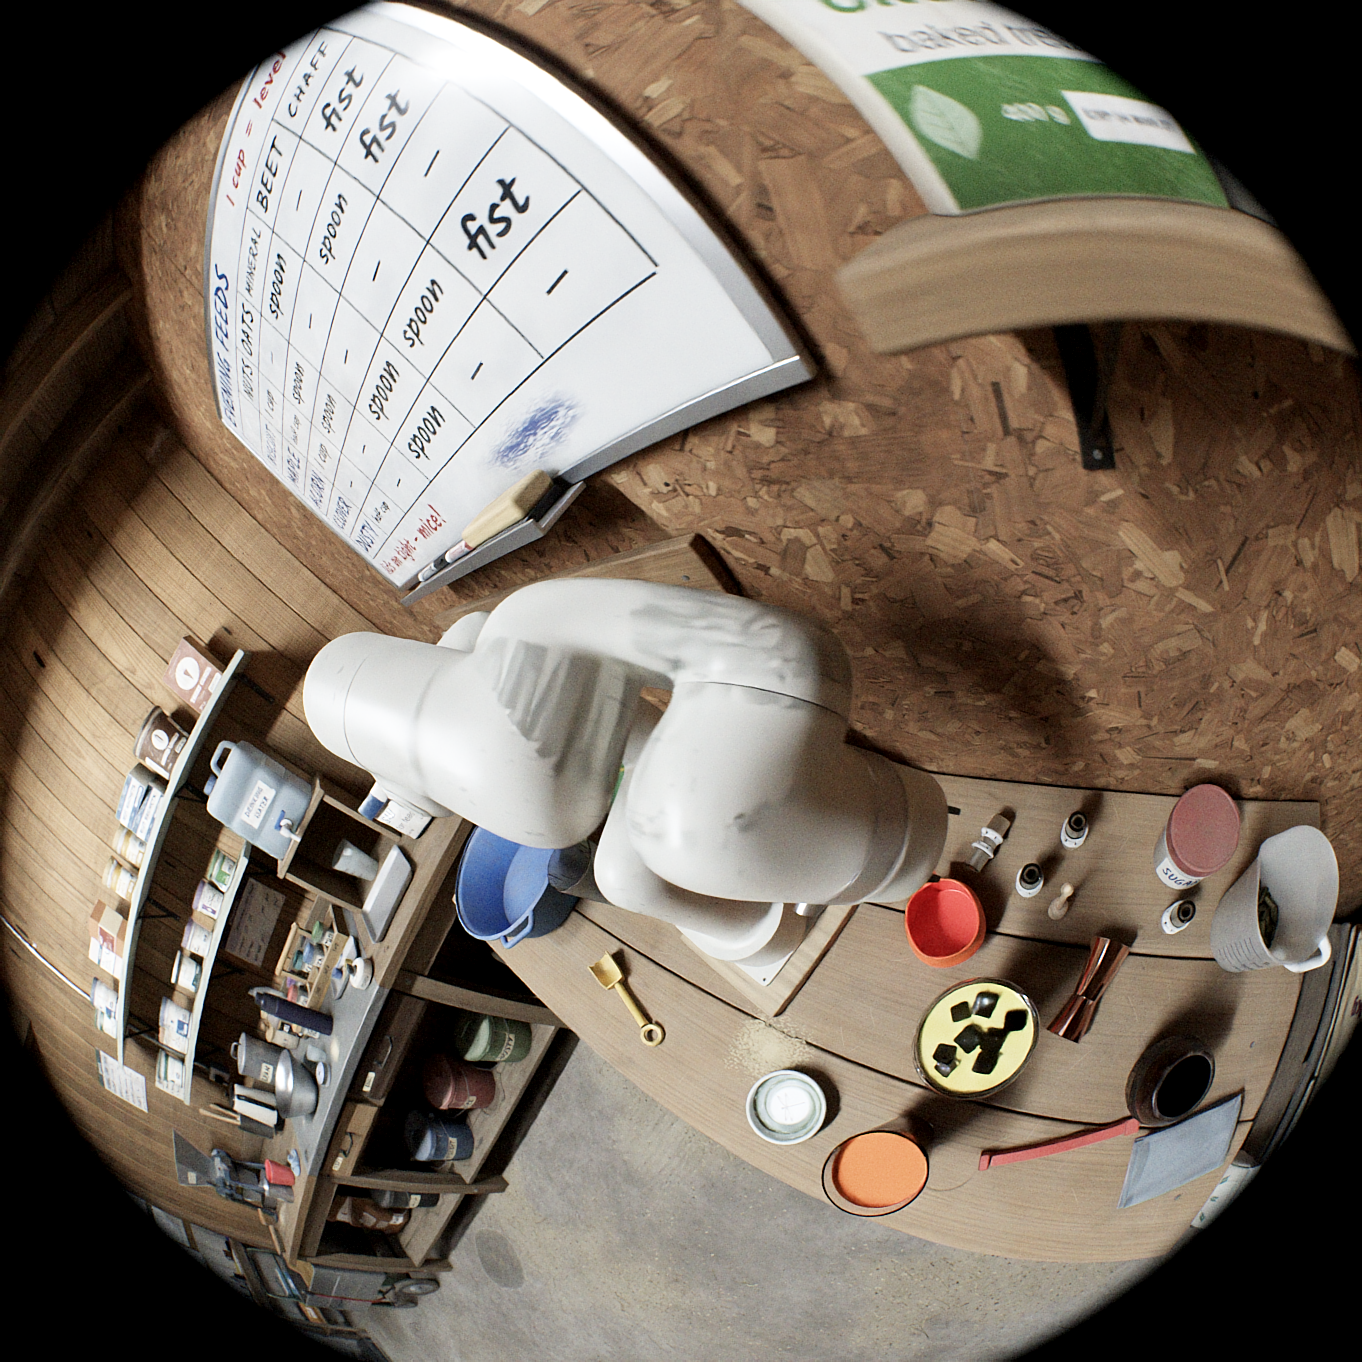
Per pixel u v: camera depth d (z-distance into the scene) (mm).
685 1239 696
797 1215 651
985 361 162
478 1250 783
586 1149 1067
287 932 1103
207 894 837
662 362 238
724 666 173
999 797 470
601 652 191
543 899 696
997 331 52
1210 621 177
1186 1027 168
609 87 85
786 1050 432
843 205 125
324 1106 674
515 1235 834
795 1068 411
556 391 286
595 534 448
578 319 226
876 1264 423
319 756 1254
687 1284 547
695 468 322
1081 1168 143
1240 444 89
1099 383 96
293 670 1186
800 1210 661
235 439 594
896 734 519
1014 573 262
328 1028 853
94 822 581
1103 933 302
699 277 180
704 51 59
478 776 177
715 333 208
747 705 165
